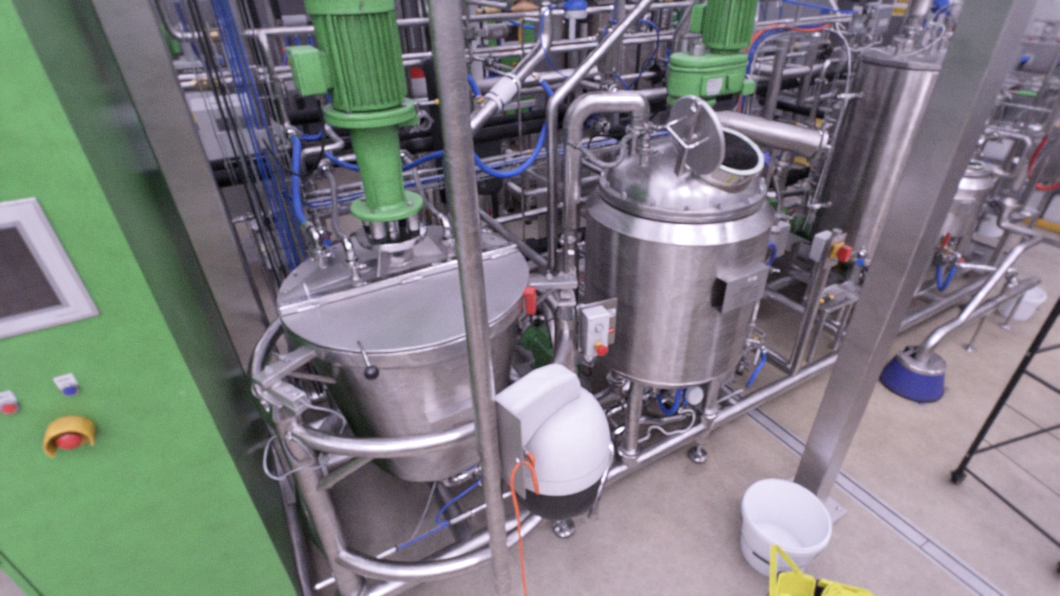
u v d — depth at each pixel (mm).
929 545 2315
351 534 2397
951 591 2146
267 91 2435
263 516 1600
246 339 1844
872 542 2329
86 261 1041
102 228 1029
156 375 1206
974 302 3078
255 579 1630
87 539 1302
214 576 1547
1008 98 3312
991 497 2513
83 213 1004
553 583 2196
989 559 2257
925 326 3667
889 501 2502
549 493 1264
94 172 991
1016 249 3038
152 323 1152
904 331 3622
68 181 971
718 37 1713
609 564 2262
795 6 6206
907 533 2364
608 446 1315
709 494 2548
